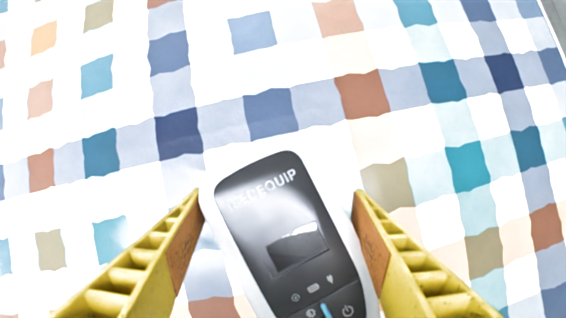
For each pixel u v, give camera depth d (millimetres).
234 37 288
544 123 268
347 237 143
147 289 87
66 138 280
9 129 284
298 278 137
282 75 281
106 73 288
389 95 276
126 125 279
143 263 103
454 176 264
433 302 78
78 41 296
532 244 251
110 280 90
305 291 136
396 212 261
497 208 258
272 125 275
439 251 255
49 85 290
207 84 282
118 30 295
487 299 245
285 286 136
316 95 278
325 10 290
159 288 97
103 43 294
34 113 286
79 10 303
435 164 266
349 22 288
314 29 287
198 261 260
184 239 126
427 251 103
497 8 289
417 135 270
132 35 294
